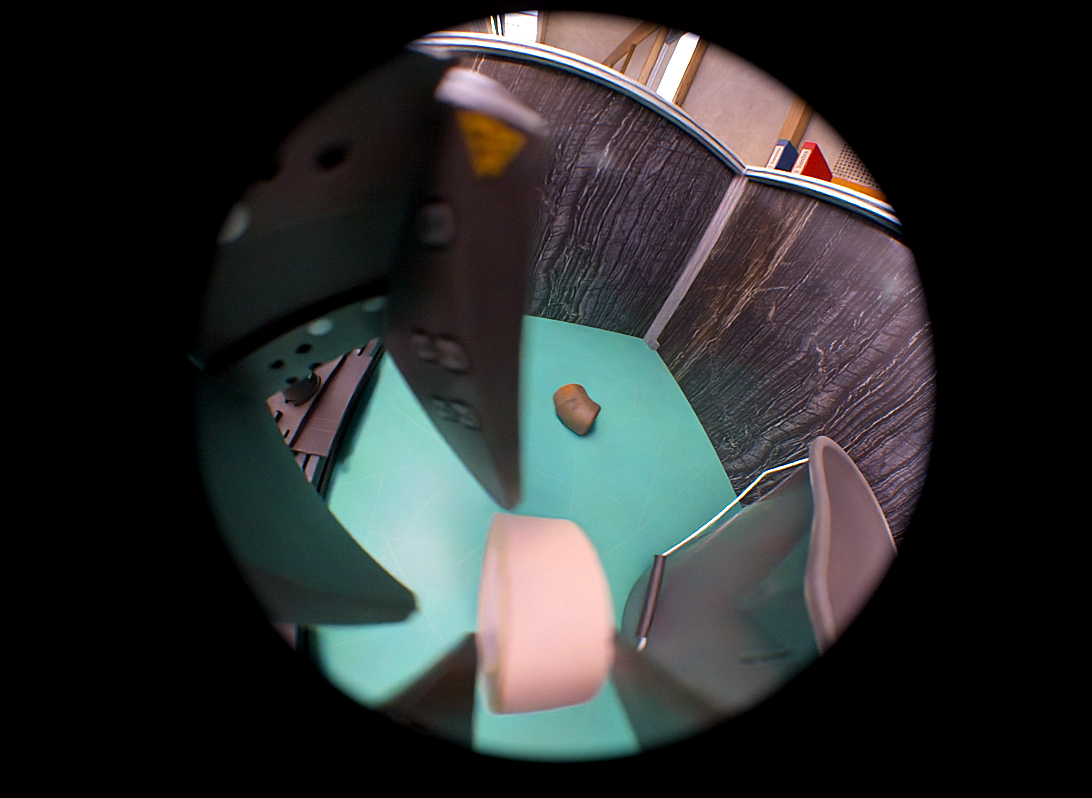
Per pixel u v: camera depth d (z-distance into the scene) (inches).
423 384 2.11
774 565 2.87
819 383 9.94
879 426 5.51
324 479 7.36
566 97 8.95
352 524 7.13
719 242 18.08
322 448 7.36
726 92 26.09
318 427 7.85
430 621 5.72
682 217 17.47
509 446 2.05
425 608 6.06
